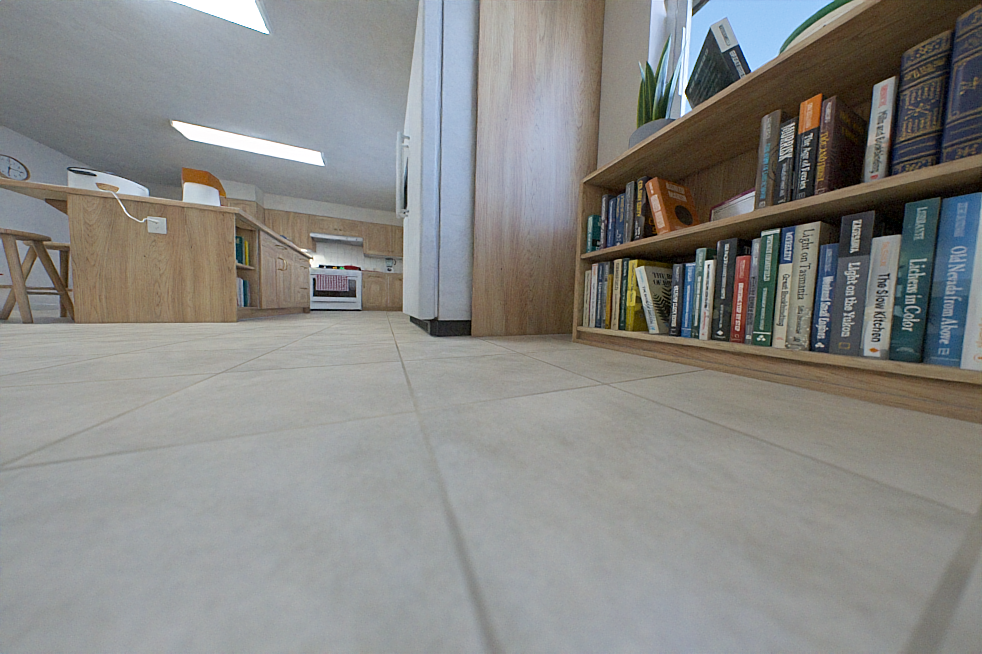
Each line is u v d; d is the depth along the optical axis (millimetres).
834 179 436
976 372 309
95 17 1590
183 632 101
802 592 119
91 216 1349
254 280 1905
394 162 3158
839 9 433
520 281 1143
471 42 1020
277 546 137
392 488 182
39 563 126
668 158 762
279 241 2266
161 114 2410
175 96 2195
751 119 601
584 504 170
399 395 368
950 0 366
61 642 97
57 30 1671
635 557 134
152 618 105
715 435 267
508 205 1097
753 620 108
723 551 139
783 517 162
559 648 98
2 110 2394
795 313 458
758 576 126
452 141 1014
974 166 311
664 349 668
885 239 376
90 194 1335
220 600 112
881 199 403
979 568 132
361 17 1565
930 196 390
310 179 3629
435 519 156
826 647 100
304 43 1728
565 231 1223
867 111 544
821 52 443
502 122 1063
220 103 2264
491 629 103
